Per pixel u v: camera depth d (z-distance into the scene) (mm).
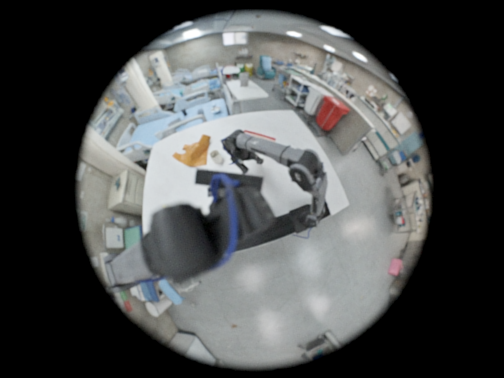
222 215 110
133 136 956
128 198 762
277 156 262
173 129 905
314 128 2126
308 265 1192
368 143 1984
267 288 1082
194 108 1340
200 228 92
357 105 1765
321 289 1033
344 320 662
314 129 2111
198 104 1400
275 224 523
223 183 171
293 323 815
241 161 501
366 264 1092
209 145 729
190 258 63
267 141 288
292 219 527
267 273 1162
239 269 1173
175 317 715
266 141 289
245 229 89
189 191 605
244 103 2368
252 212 99
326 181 242
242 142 322
